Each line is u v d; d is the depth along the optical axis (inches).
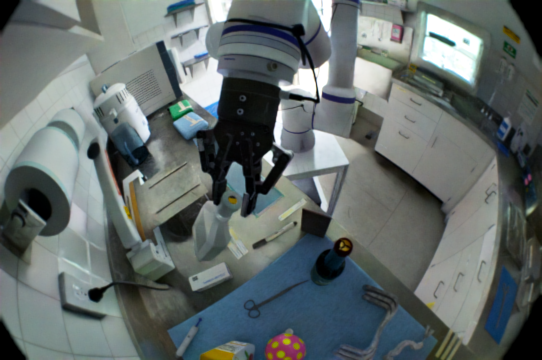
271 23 5.55
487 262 12.13
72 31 3.78
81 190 16.70
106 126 27.28
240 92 7.17
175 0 53.02
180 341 12.82
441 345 7.17
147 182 23.85
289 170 35.51
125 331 10.07
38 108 9.63
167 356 11.32
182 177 23.45
